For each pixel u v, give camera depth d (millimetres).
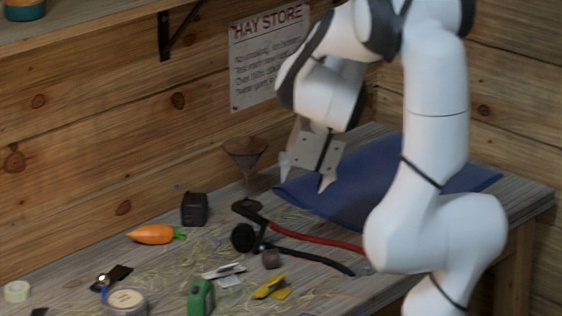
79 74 2750
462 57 1967
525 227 3109
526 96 3149
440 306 2065
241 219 2966
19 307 2608
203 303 2520
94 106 2800
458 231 2023
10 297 2622
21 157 2685
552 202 3101
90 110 2795
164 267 2755
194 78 3021
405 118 2010
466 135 1999
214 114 3085
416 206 1997
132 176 2931
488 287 3398
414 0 1993
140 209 2942
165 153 2992
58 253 2789
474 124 3299
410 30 1985
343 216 2953
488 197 2069
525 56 3135
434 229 2011
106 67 2801
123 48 2825
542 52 3082
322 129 2500
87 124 2797
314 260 2768
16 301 2624
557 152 3119
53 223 2760
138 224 2950
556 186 3146
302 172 3207
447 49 1949
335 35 2213
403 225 2002
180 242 2863
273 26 3163
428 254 2017
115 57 2813
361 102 2378
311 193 3058
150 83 2908
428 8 2000
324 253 2804
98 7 2511
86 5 2525
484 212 2041
